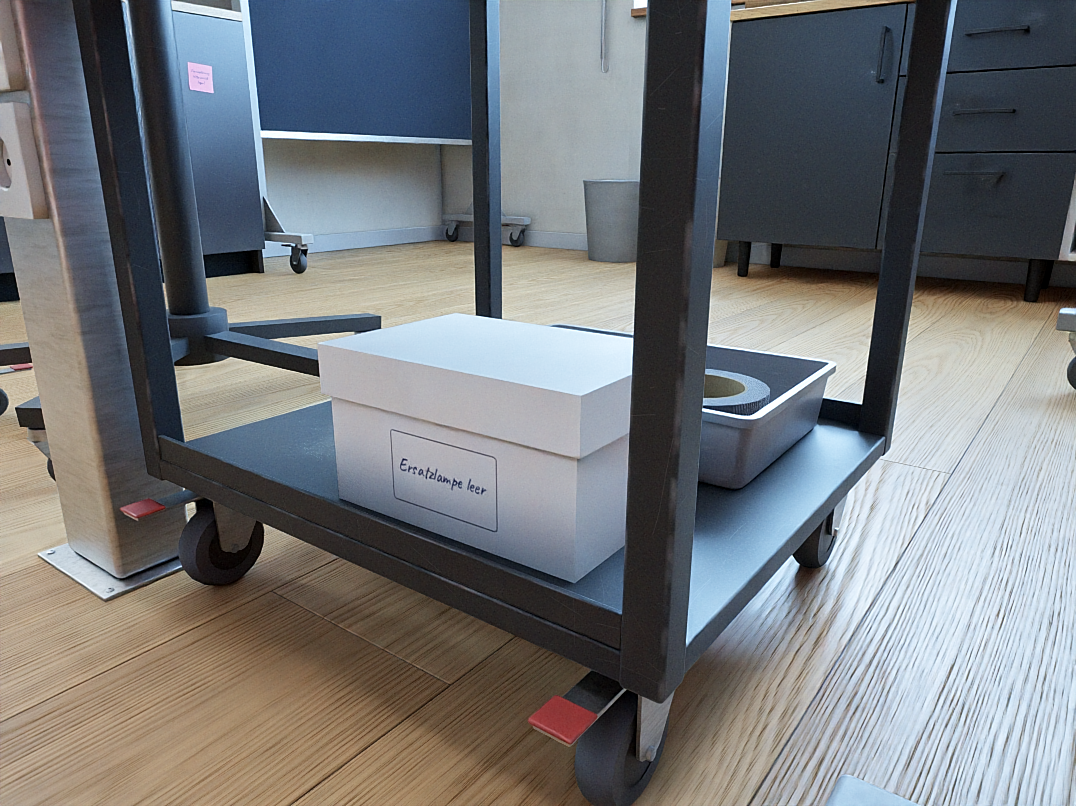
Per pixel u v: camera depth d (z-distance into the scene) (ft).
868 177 7.258
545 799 1.456
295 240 8.354
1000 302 6.875
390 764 1.540
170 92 3.303
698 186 0.980
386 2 9.557
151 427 2.015
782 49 7.444
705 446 1.845
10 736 1.612
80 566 2.270
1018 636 1.968
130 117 1.826
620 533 1.556
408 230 11.955
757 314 6.276
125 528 2.166
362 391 1.637
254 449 2.109
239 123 7.987
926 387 4.201
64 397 2.104
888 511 2.682
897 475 2.996
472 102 2.829
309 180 10.386
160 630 1.981
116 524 2.144
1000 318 6.141
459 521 1.579
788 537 1.620
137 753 1.566
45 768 1.527
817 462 2.029
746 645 1.927
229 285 7.713
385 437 1.652
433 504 1.613
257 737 1.611
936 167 6.904
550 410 1.352
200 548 2.083
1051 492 2.843
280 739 1.606
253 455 2.066
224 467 1.851
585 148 10.644
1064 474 3.011
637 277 1.049
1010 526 2.572
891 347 2.160
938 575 2.261
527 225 11.544
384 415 1.637
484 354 1.591
